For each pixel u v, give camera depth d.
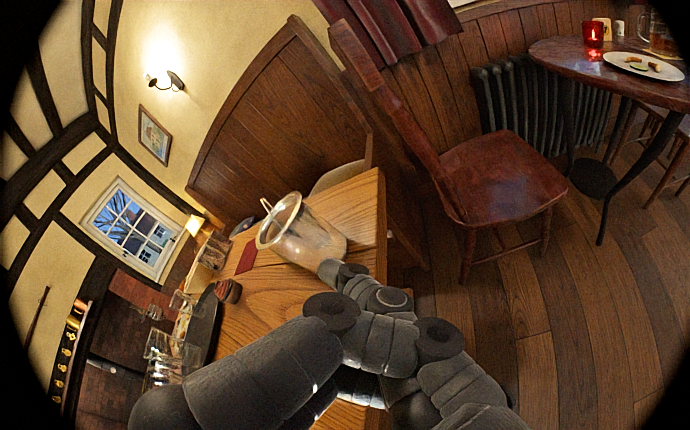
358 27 0.433
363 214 0.258
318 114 0.713
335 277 0.123
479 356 0.454
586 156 0.496
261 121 0.744
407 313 0.076
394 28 0.389
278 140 0.831
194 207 1.564
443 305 0.678
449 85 0.577
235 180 1.096
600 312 0.211
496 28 0.337
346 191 0.326
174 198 1.428
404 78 0.591
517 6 0.228
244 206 1.343
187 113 0.707
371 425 0.089
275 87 0.612
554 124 0.457
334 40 0.133
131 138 0.779
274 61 0.522
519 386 0.281
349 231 0.253
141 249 1.021
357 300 0.099
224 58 0.507
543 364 0.275
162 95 0.576
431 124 0.734
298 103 0.673
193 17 0.308
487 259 0.550
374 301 0.085
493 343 0.454
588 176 0.354
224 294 0.296
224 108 0.666
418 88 0.615
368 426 0.086
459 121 0.694
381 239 0.229
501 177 0.425
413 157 0.894
